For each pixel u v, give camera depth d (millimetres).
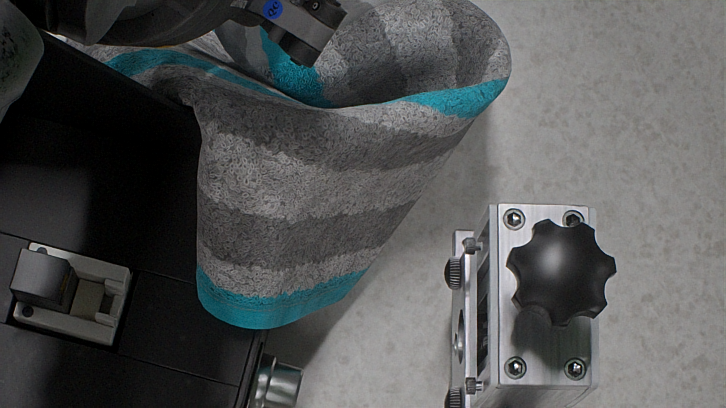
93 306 750
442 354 826
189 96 697
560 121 844
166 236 756
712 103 847
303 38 628
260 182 702
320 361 825
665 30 852
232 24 731
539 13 852
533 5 852
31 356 747
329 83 758
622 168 841
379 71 765
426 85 784
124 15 541
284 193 709
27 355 747
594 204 838
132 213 757
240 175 699
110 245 755
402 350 826
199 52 757
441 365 826
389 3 759
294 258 742
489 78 746
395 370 825
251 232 714
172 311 751
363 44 753
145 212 757
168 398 746
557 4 852
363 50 754
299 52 629
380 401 823
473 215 836
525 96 845
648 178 841
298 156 699
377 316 828
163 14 559
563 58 848
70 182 758
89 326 744
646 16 853
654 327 830
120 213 757
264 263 727
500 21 851
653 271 834
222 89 706
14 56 420
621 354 828
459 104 735
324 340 826
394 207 790
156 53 737
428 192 837
